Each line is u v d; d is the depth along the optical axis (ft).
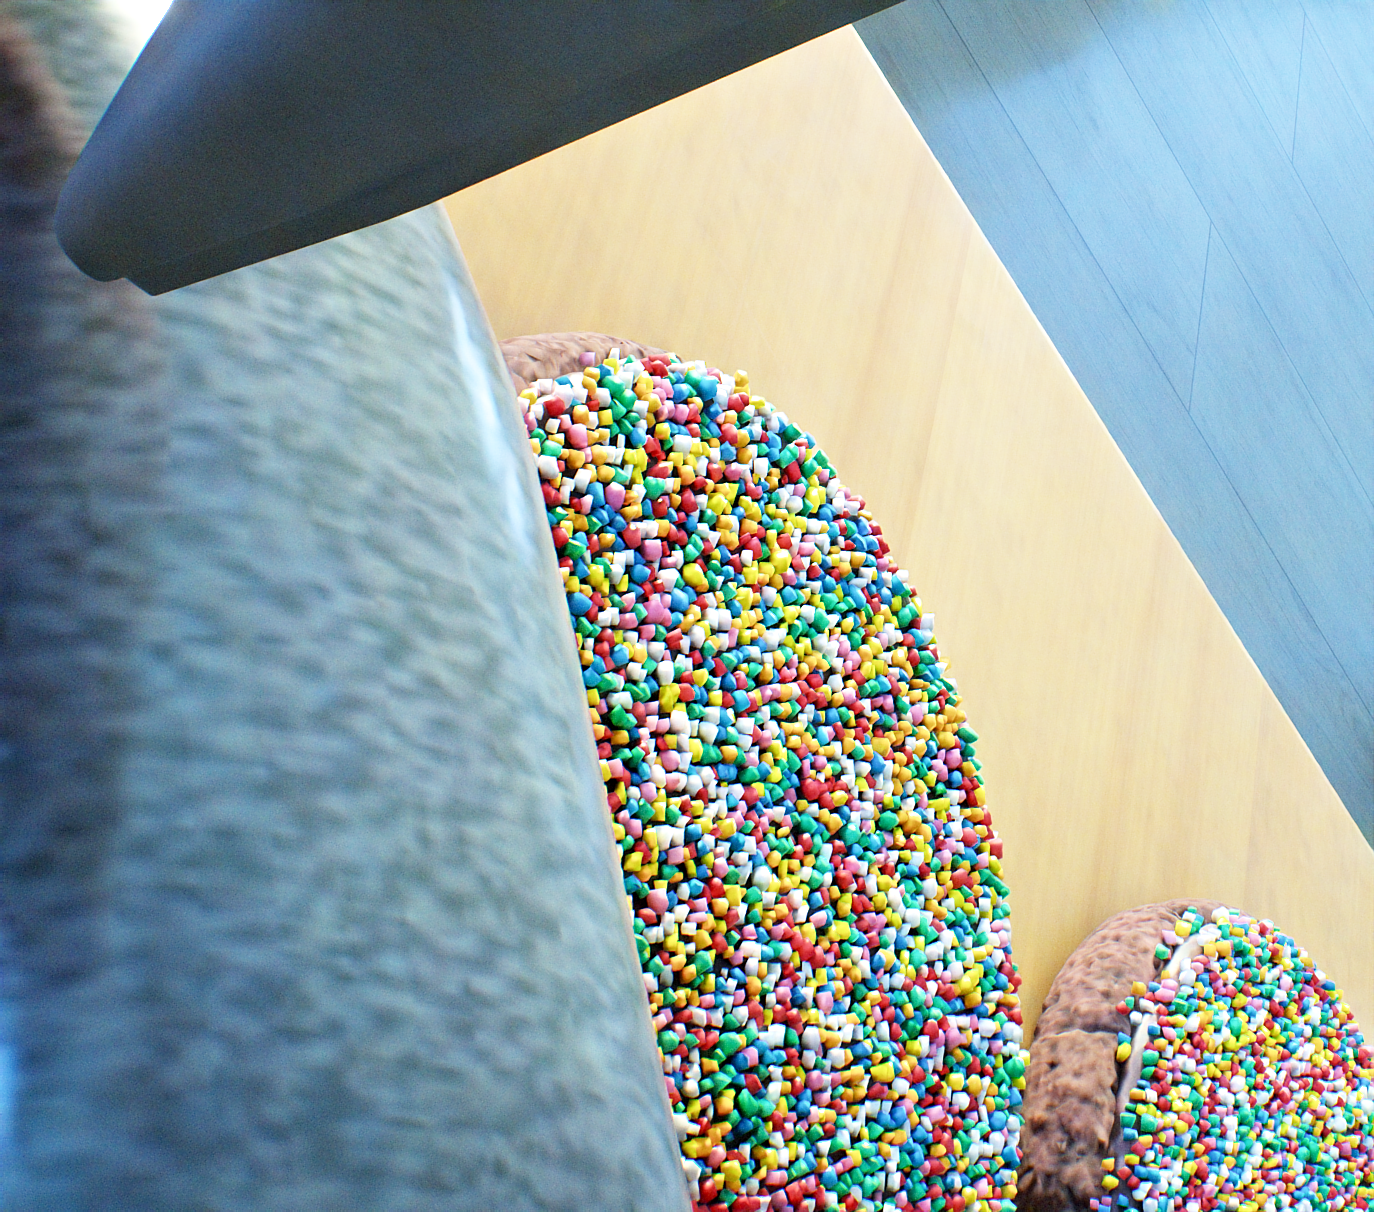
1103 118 8.513
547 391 0.716
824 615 0.793
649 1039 0.497
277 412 0.485
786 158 0.938
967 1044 0.805
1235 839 1.127
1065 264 7.983
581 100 0.190
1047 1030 0.926
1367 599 9.534
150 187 0.222
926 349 0.994
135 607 0.451
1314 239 9.988
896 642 0.835
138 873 0.427
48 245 0.483
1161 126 8.929
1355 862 1.239
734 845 0.727
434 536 0.498
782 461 0.797
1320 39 10.653
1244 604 8.535
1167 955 0.957
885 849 0.793
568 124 0.194
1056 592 1.038
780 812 0.747
